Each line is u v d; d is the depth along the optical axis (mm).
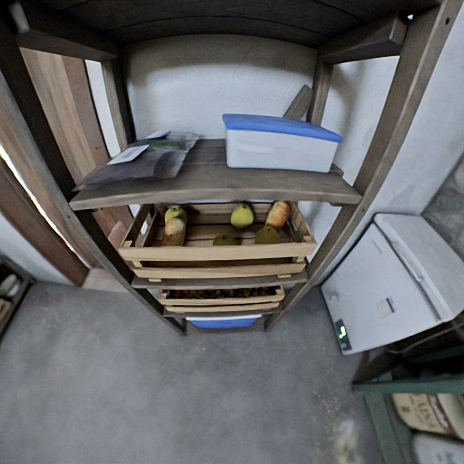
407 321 460
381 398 530
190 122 413
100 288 1144
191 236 538
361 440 442
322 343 954
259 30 213
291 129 232
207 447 489
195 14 152
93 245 282
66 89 672
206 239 540
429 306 377
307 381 776
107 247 325
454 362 392
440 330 537
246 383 784
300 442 500
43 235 749
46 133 135
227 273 419
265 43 263
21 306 813
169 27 185
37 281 1039
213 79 330
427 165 506
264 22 178
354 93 344
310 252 385
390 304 572
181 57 276
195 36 240
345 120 414
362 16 98
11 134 402
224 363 872
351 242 914
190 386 749
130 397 631
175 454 438
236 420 616
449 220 557
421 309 405
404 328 466
